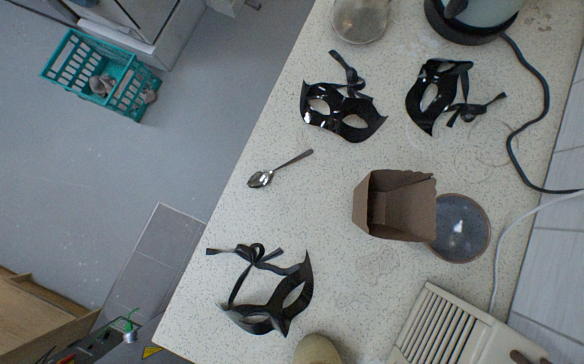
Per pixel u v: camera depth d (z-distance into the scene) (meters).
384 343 0.350
